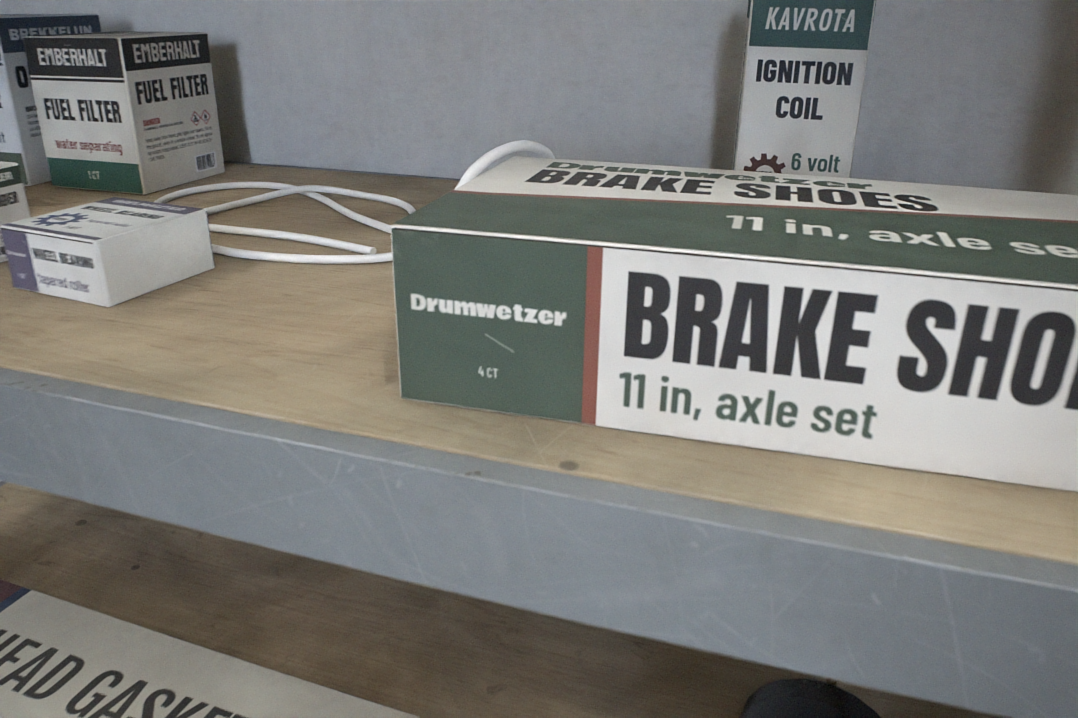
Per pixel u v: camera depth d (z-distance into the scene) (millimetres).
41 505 990
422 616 824
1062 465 263
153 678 707
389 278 462
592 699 728
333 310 413
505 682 745
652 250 272
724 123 646
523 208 320
